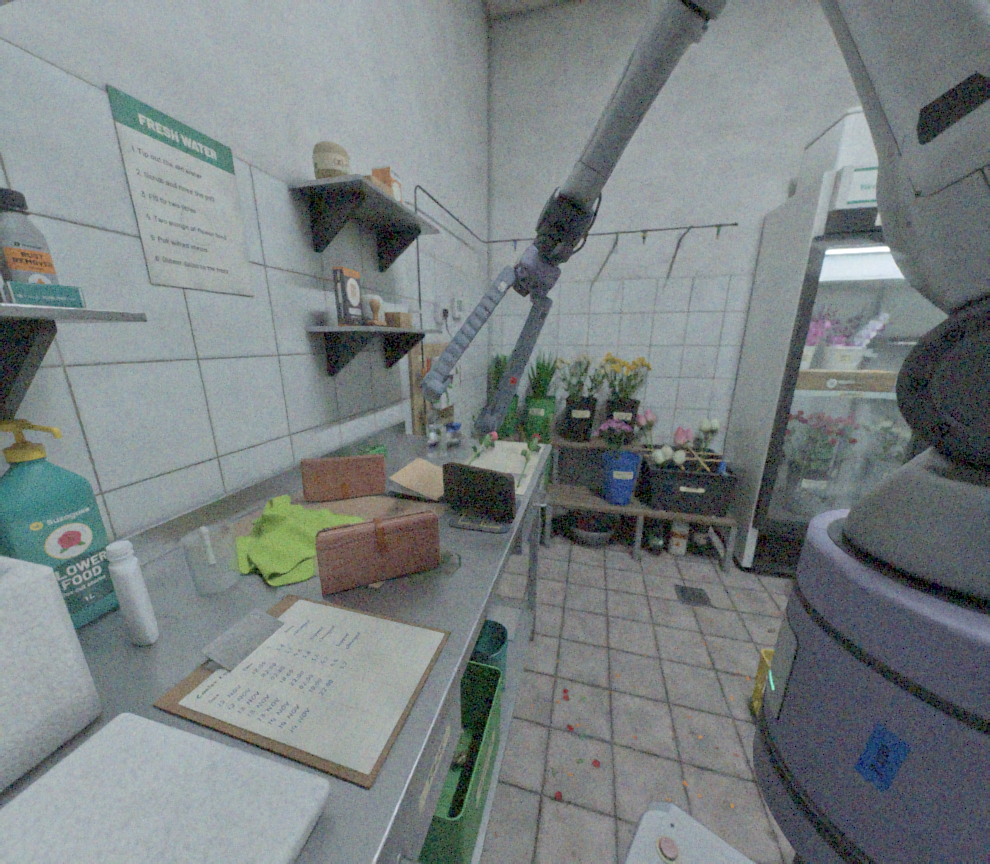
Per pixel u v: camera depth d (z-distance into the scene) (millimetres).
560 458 2759
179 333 697
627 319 2430
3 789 323
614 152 594
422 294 1643
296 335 969
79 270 557
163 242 658
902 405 338
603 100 2170
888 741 328
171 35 652
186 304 705
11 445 504
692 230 2215
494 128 2356
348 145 1113
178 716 391
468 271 2201
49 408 537
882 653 327
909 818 323
